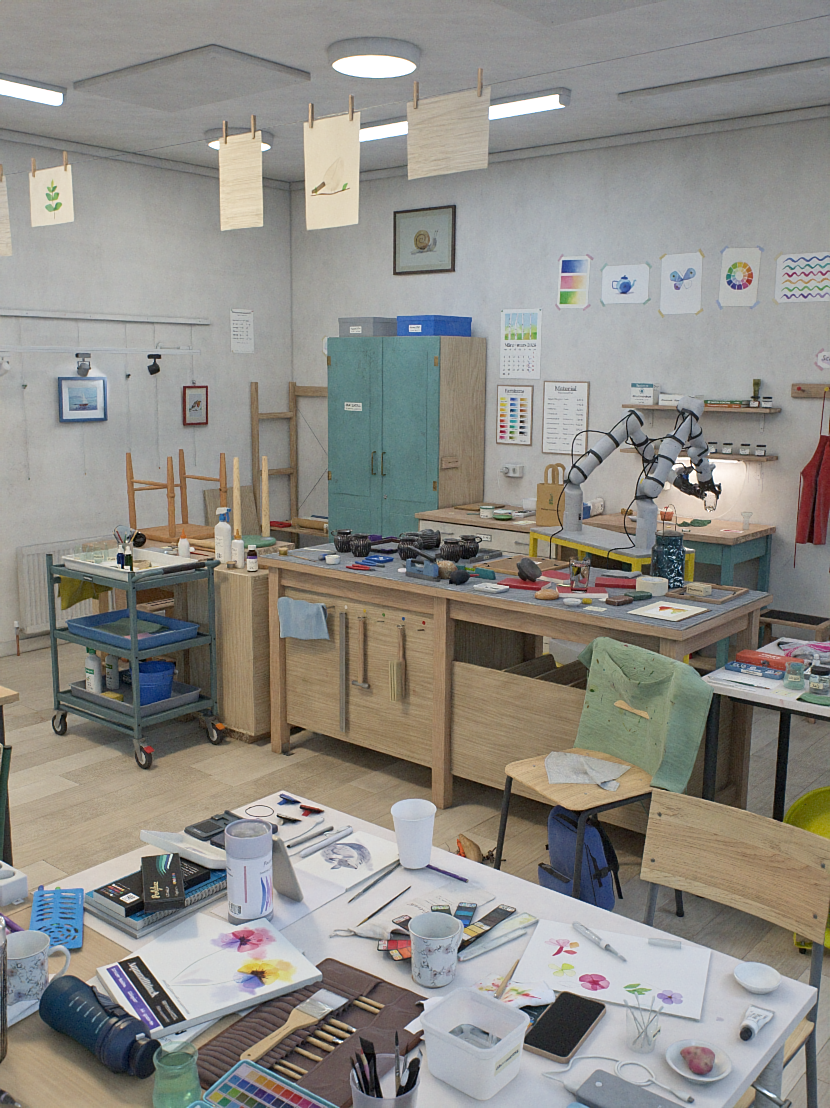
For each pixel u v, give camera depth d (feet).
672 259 19.237
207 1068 4.897
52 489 21.200
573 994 5.516
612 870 11.179
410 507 21.854
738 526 18.526
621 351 20.133
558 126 18.896
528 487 21.882
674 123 18.583
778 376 18.303
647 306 19.674
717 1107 4.723
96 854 12.455
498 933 6.136
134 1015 5.221
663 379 19.664
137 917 6.130
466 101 9.629
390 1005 5.395
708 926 10.972
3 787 8.472
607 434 17.788
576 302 20.595
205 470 24.111
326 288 24.724
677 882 7.497
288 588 15.298
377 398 22.032
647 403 19.468
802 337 17.957
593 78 15.737
